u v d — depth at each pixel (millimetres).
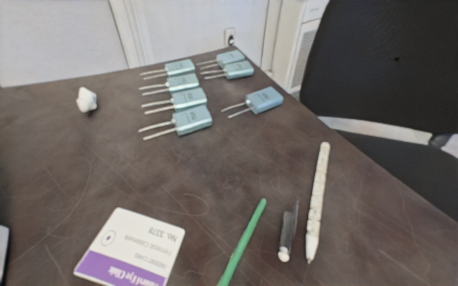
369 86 718
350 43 674
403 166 646
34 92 389
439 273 204
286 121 338
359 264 203
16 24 1002
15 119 341
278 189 253
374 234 221
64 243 218
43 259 210
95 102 374
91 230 224
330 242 214
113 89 402
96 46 1140
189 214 232
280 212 233
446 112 686
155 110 348
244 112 355
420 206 243
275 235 217
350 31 660
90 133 321
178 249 208
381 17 642
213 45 1424
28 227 231
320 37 671
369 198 247
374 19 645
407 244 217
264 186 256
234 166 277
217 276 193
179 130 309
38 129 327
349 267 201
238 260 197
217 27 1376
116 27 1133
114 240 215
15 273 205
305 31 1444
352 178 265
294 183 259
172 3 1194
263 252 206
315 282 192
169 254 205
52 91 393
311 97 753
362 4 632
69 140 312
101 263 203
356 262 204
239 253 199
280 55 1599
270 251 207
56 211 240
